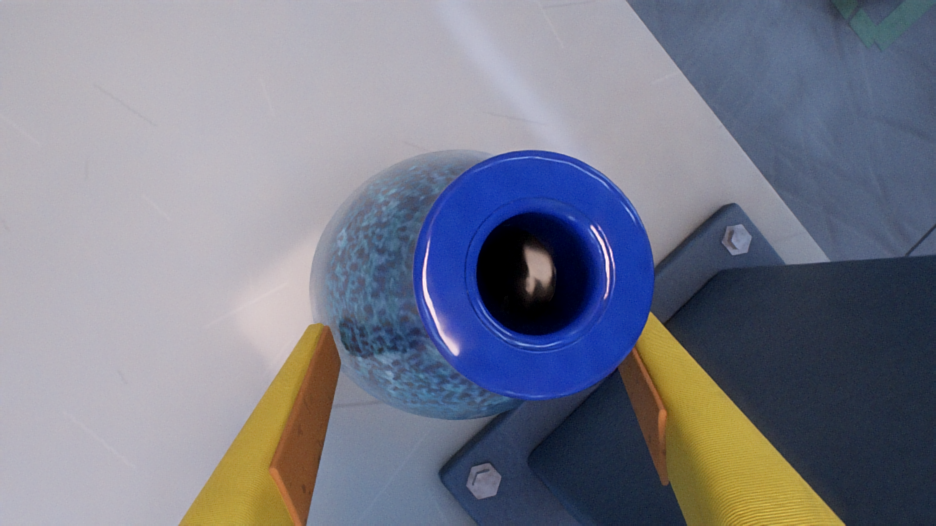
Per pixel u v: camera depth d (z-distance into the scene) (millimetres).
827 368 182
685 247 304
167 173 271
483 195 80
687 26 1226
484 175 80
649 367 94
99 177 266
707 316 268
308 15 287
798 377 188
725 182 322
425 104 295
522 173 81
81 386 259
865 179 1278
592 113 311
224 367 270
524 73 305
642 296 83
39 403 255
